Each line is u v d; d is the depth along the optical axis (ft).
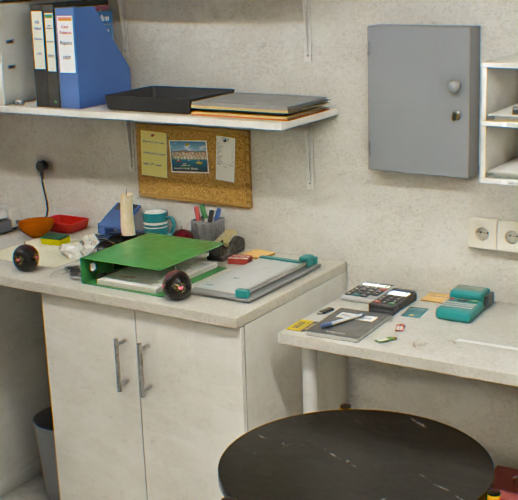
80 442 10.814
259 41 10.857
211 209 11.663
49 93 11.186
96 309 10.261
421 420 8.827
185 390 9.903
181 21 11.303
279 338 9.537
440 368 8.750
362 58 10.297
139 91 11.317
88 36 10.992
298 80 10.724
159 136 11.729
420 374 10.763
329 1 10.339
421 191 10.294
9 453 12.382
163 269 10.627
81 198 12.630
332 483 7.834
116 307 10.118
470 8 9.611
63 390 10.767
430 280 10.463
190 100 10.345
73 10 10.767
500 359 8.728
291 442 8.517
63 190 12.754
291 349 10.170
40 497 12.283
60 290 10.375
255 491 7.756
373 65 9.977
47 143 12.717
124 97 10.722
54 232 12.413
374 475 7.930
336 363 10.967
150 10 11.481
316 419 8.921
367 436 8.574
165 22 11.414
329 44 10.448
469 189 10.027
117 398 10.390
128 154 12.099
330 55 10.471
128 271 10.598
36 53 11.164
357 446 8.407
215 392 9.718
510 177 9.006
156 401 10.127
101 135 12.245
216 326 9.534
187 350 9.777
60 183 12.754
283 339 9.516
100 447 10.677
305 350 9.580
